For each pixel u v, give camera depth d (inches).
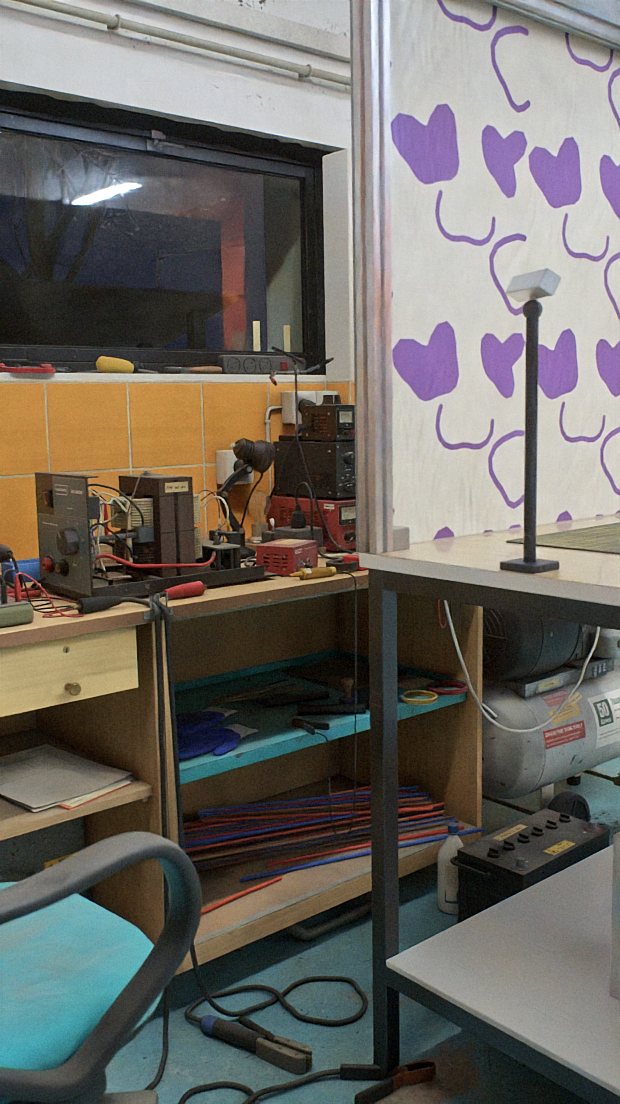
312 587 80.59
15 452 87.78
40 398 88.80
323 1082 69.45
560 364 76.85
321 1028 75.48
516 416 74.02
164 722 73.99
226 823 95.20
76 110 91.66
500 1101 67.24
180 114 95.40
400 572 62.37
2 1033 41.39
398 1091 68.40
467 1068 70.64
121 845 39.87
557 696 105.74
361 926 90.16
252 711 91.18
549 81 72.88
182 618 74.13
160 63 93.55
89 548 71.65
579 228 76.79
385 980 68.02
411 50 63.84
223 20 96.07
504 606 57.06
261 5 100.07
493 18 68.45
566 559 60.38
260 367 106.56
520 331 73.40
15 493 88.15
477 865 87.65
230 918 81.55
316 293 113.74
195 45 94.08
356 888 88.41
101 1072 40.57
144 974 42.23
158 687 71.25
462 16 66.51
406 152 64.39
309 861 91.52
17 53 84.90
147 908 77.21
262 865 90.89
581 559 60.28
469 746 97.97
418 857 93.28
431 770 102.20
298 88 103.93
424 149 65.40
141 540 76.36
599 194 78.03
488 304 70.86
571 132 75.07
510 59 69.95
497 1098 67.54
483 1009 62.03
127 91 91.68
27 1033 41.35
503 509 74.05
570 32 73.55
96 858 39.00
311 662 108.26
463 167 67.92
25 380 87.77
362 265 62.09
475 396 70.88
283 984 81.32
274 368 107.68
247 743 82.51
